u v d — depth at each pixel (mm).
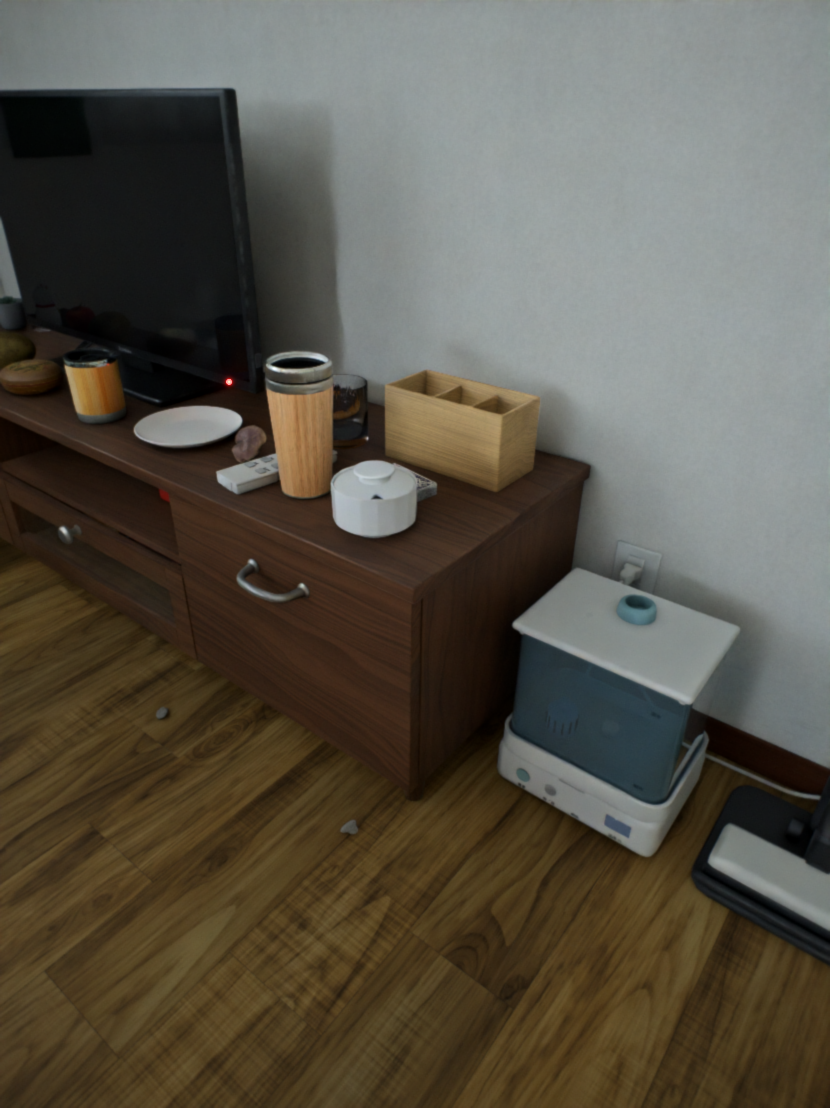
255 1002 839
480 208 1051
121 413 1232
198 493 1004
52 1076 773
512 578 1025
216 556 1054
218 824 1047
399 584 820
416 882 972
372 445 1152
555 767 1026
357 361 1316
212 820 1053
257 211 1318
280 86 1179
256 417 1251
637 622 967
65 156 1268
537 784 1064
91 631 1429
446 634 922
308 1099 758
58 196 1329
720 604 1070
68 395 1336
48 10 1444
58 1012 828
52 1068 780
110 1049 796
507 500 994
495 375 1149
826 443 896
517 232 1031
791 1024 825
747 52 789
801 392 890
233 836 1030
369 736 998
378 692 943
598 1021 826
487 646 1034
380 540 898
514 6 914
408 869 988
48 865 988
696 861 991
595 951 894
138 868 986
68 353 1195
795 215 821
